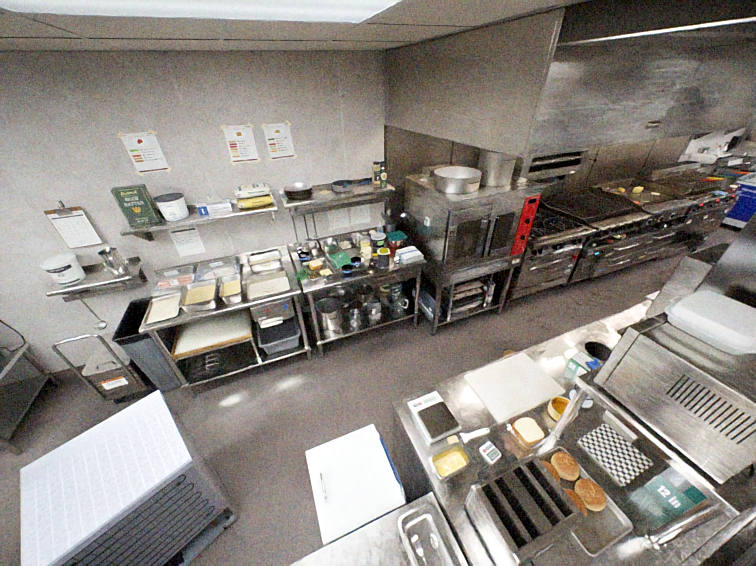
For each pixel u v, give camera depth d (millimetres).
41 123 1907
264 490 2028
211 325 2718
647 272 4106
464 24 1398
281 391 2682
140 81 1977
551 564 1027
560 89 1276
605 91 1374
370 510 1253
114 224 2346
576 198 3959
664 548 1049
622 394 1059
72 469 1394
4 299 2332
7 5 848
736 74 1660
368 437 1512
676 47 1396
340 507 1266
